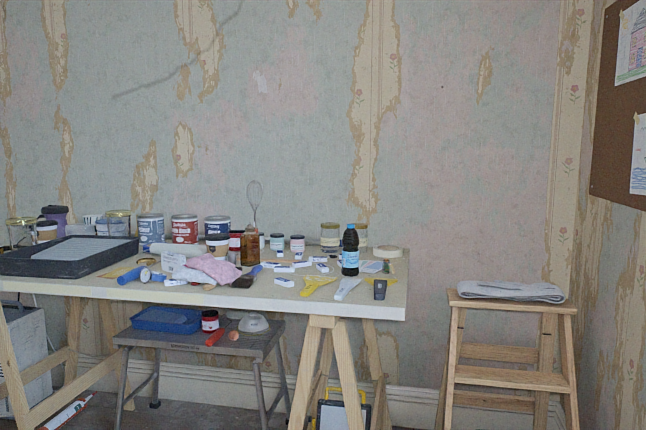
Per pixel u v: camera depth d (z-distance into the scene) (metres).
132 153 2.113
